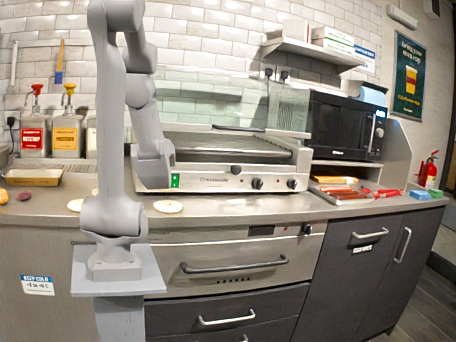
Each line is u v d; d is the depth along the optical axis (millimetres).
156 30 1260
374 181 1321
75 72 1216
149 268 561
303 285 999
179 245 813
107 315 525
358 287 1114
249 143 1096
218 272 875
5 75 1119
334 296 1078
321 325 1121
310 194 1057
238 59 1399
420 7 1625
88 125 1099
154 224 760
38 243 703
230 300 922
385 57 1645
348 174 1447
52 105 1228
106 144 449
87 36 1182
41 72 1168
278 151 1006
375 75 1649
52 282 743
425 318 1522
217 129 883
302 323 1073
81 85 1242
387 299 1246
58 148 1085
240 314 955
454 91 1955
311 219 895
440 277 2021
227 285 899
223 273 881
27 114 1202
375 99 1531
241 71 1423
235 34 1358
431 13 1578
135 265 518
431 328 1403
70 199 796
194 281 862
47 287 742
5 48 1079
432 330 1380
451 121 2035
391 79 1705
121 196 498
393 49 1647
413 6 1604
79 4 1122
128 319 542
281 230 892
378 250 1080
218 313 927
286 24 1265
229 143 1039
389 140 1238
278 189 995
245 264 842
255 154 982
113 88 417
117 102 430
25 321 752
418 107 1838
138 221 504
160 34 1269
